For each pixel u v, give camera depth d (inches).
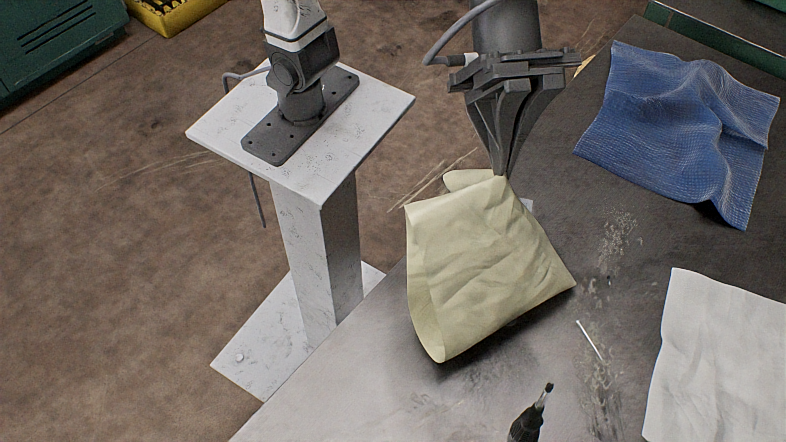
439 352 27.44
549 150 34.11
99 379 59.52
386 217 70.17
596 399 26.44
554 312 28.68
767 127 35.12
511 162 22.67
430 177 73.39
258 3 91.08
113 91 80.89
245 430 25.62
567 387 26.72
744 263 30.21
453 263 23.77
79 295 64.47
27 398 58.45
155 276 65.77
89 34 81.19
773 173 33.33
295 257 47.27
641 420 25.96
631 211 31.88
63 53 79.74
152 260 66.85
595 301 29.01
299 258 46.98
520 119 21.57
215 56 84.72
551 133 34.80
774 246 30.76
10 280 65.39
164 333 62.19
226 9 90.27
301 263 47.45
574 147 34.24
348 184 41.82
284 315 62.77
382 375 26.96
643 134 34.72
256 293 64.74
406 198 71.67
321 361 27.29
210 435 56.68
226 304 64.01
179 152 75.25
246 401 58.44
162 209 70.57
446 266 23.73
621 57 37.56
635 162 33.63
